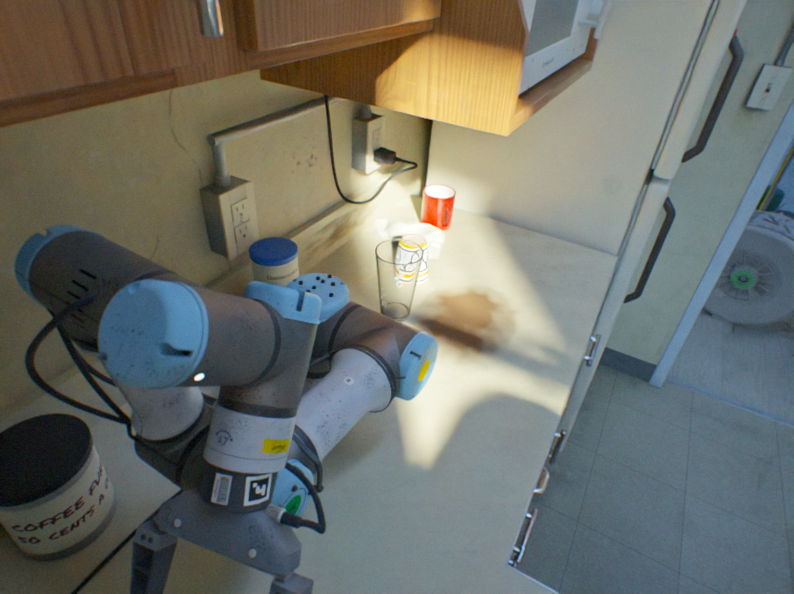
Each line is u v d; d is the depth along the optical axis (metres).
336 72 0.721
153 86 0.319
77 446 0.538
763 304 2.378
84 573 0.553
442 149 1.335
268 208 0.919
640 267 1.926
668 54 0.992
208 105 0.725
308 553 0.586
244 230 0.812
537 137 1.197
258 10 0.348
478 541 0.611
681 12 0.951
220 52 0.356
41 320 0.612
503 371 0.856
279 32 0.372
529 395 0.815
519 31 0.577
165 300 0.273
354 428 0.737
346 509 0.633
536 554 1.510
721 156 1.619
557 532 1.571
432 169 1.379
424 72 0.656
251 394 0.363
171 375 0.276
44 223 0.578
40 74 0.244
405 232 1.194
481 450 0.720
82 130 0.581
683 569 1.504
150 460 0.473
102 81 0.271
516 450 0.725
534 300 1.034
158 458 0.465
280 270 0.810
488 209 1.355
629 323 2.063
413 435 0.734
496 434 0.746
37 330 0.612
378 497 0.650
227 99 0.753
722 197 1.675
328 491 0.652
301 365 0.383
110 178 0.630
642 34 0.997
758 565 1.530
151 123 0.655
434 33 0.625
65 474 0.511
